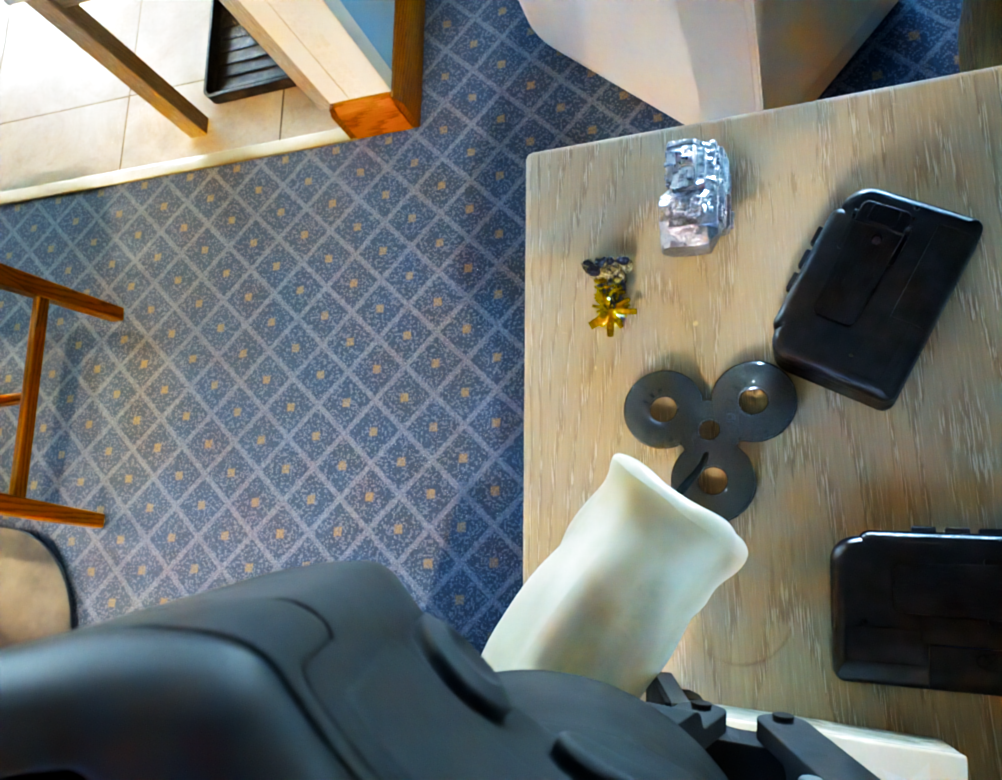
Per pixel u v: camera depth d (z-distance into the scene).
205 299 1.730
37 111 2.038
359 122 1.654
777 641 0.502
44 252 1.913
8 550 1.699
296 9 1.387
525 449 0.586
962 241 0.498
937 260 0.499
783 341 0.515
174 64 1.930
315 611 0.059
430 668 0.076
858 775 0.173
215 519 1.588
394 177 1.654
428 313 1.552
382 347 1.565
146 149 1.892
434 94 1.673
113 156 1.919
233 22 1.891
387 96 1.586
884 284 0.505
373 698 0.056
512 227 1.540
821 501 0.514
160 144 1.882
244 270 1.717
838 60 1.328
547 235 0.621
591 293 0.598
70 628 1.610
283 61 1.614
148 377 1.727
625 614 0.229
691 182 0.557
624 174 0.613
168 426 1.679
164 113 1.770
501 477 1.424
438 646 0.077
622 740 0.109
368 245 1.634
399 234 1.617
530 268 0.619
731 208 0.573
